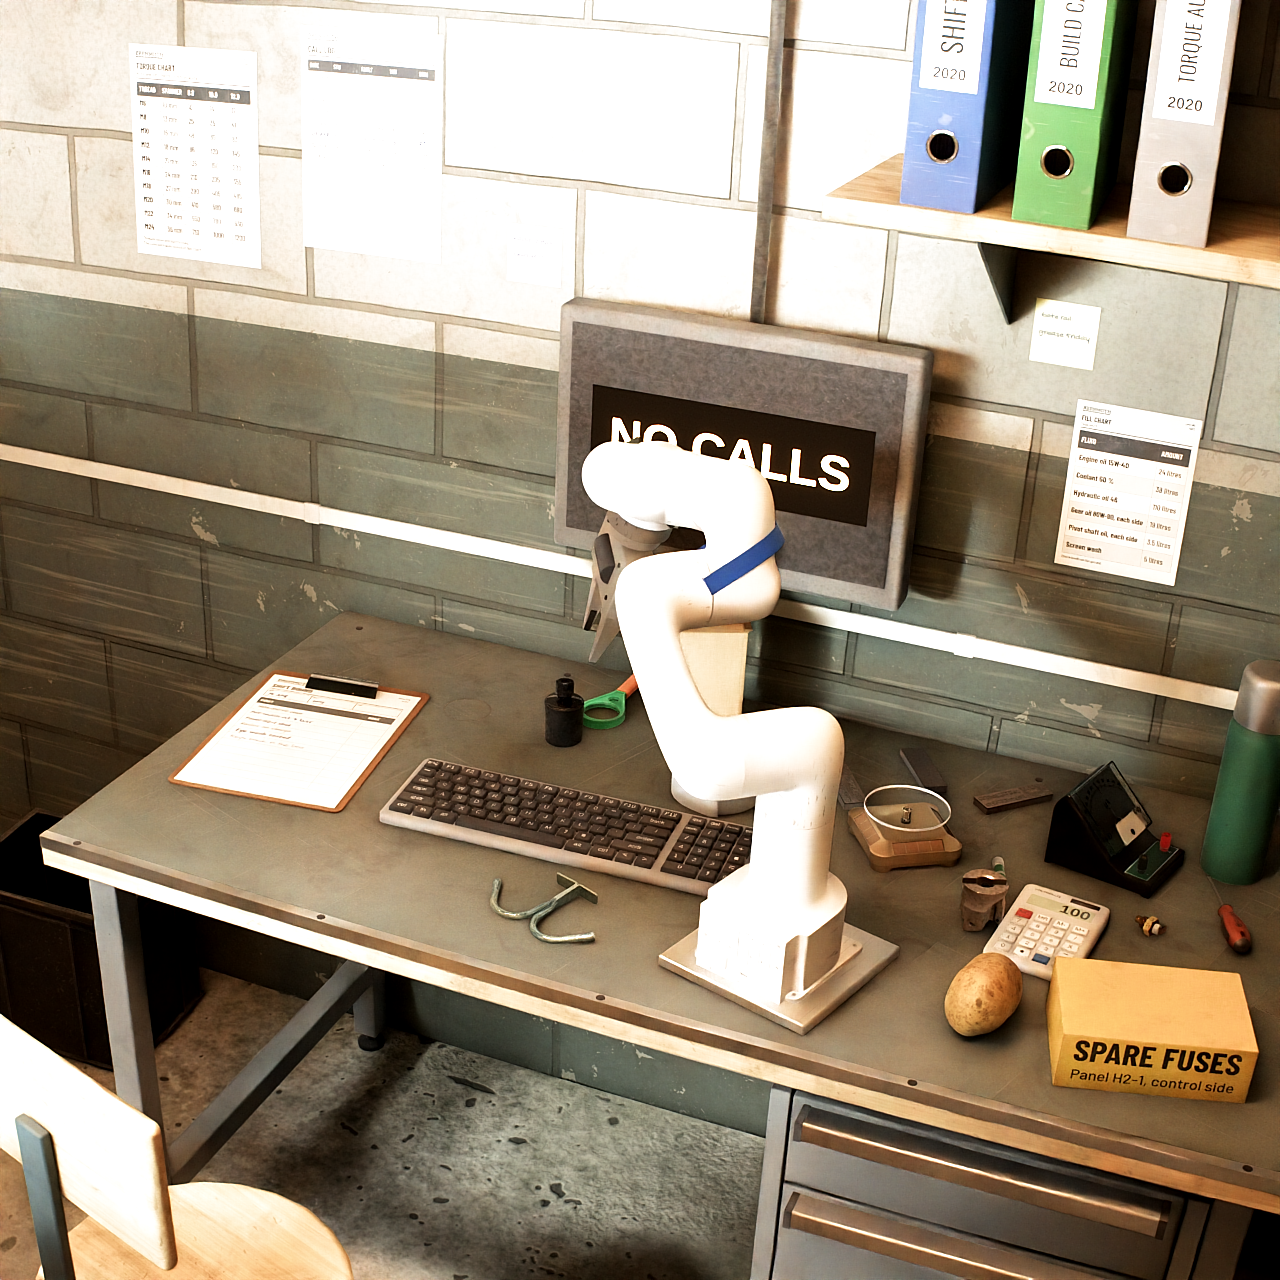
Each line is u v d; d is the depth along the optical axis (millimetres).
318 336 2442
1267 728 1952
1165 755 2221
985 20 1671
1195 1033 1678
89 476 2687
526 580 2471
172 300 2509
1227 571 2099
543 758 2239
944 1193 1774
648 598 1776
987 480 2169
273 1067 2523
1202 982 1754
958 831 2126
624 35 2116
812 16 2024
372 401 2451
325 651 2479
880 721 2353
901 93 2022
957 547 2218
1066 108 1677
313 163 2339
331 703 2332
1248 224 1806
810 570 2192
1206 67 1614
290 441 2528
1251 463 2038
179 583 2707
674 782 2159
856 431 2098
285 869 1981
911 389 2055
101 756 2917
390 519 2516
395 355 2409
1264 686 1937
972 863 2063
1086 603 2183
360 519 2530
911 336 2134
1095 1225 1721
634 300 2249
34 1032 2777
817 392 2098
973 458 2165
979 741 2311
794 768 1718
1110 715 2228
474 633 2538
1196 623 2139
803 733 1722
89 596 2788
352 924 1891
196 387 2553
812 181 2103
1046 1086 1700
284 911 1908
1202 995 1734
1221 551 2093
